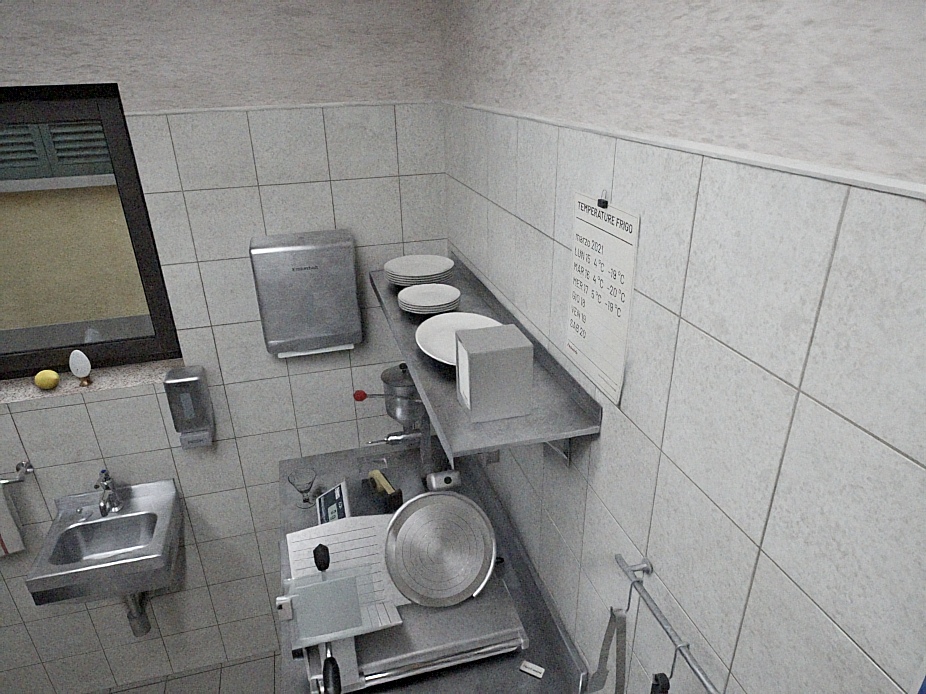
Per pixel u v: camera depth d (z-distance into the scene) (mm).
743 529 713
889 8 465
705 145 683
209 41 1574
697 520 801
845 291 535
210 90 1619
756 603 708
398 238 1910
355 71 1688
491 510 1781
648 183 808
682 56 708
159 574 1819
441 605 1402
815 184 551
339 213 1833
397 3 1645
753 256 638
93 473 1976
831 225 540
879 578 540
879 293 504
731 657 769
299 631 1161
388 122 1762
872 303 511
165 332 1996
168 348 2020
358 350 2032
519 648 1417
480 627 1369
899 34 461
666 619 845
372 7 1635
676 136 739
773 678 696
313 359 2005
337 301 1808
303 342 1848
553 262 1148
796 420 611
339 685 1115
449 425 1056
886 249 492
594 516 1120
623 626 928
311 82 1671
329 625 1173
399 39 1682
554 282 1156
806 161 558
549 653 1402
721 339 706
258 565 2289
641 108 803
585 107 950
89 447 1936
